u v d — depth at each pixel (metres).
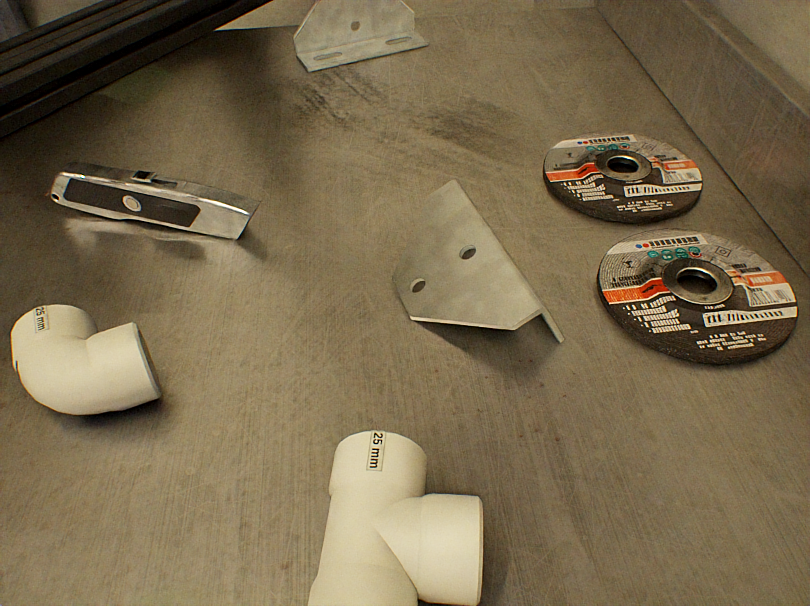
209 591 0.288
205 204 0.444
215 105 0.601
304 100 0.603
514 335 0.391
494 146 0.540
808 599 0.280
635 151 0.510
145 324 0.405
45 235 0.471
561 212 0.475
